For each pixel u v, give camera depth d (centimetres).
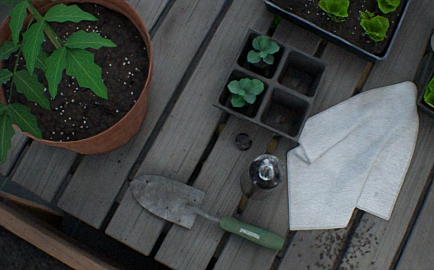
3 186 174.2
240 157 103.7
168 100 105.7
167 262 98.7
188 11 109.9
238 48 108.6
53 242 93.7
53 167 101.7
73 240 111.6
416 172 104.4
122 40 87.0
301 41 109.5
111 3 88.0
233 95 98.4
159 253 99.0
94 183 101.4
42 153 102.2
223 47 108.5
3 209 94.7
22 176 101.0
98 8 89.2
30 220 102.5
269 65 107.9
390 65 109.3
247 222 101.0
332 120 105.8
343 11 103.4
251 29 103.2
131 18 87.6
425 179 104.2
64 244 95.3
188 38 108.6
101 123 84.1
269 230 100.8
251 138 104.6
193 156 103.3
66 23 88.2
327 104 106.7
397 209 102.6
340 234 101.1
